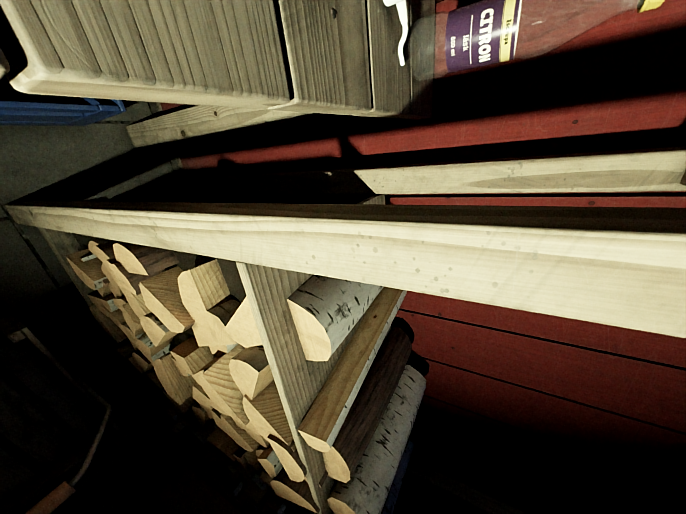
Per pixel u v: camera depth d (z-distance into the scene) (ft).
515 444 2.251
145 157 2.685
